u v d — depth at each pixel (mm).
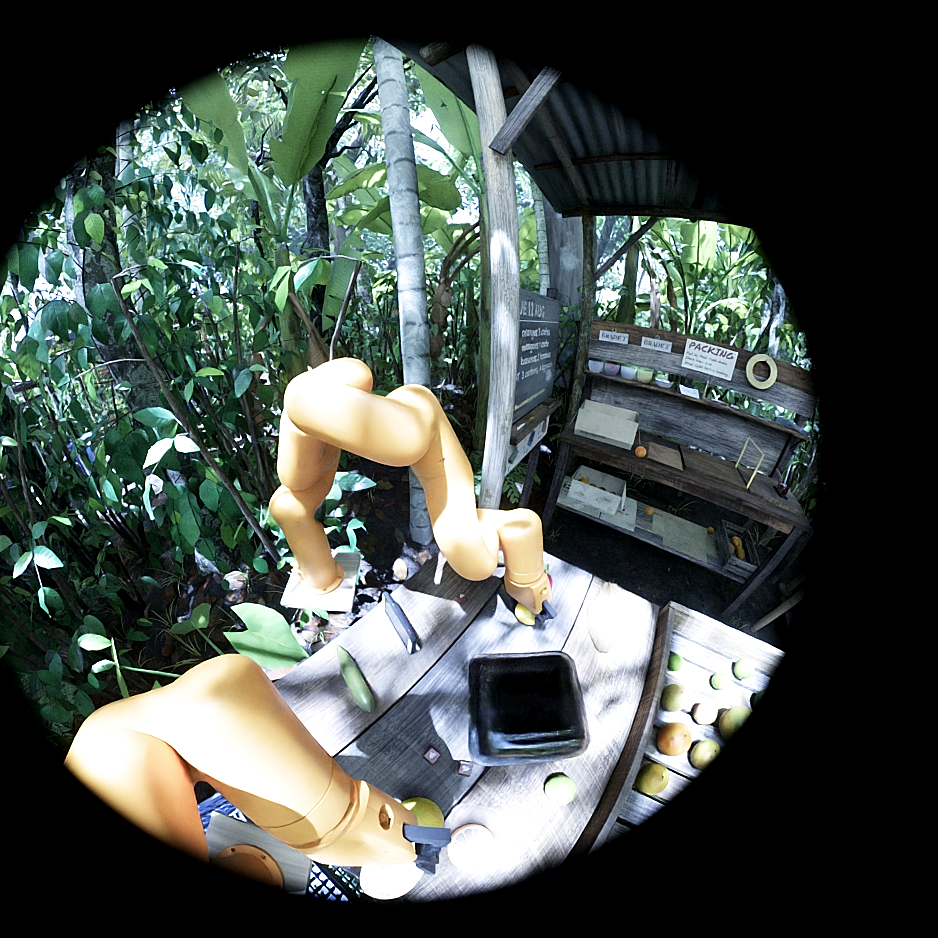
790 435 621
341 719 401
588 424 1339
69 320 685
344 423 308
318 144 877
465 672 468
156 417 627
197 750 77
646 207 804
